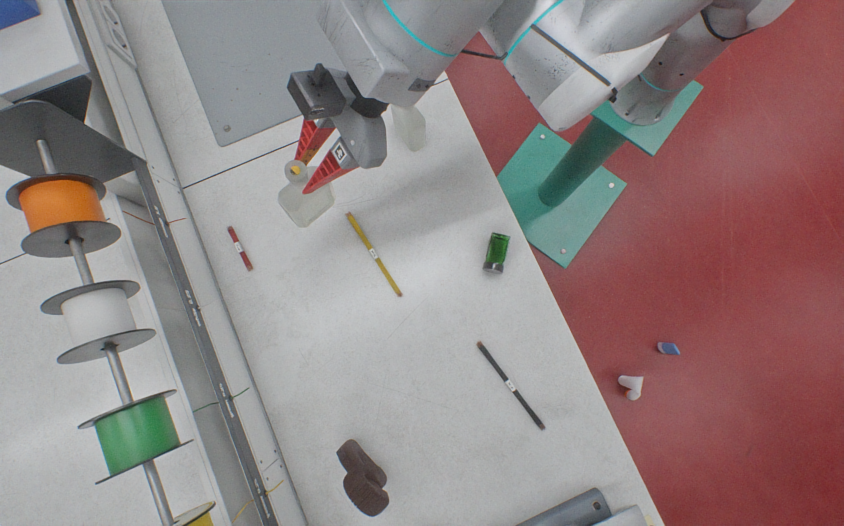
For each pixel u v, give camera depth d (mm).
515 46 420
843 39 1914
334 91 431
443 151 897
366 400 827
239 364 806
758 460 1664
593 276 1766
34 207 532
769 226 1795
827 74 1891
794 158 1837
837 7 1937
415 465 810
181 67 925
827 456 1666
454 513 798
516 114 1867
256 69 922
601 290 1758
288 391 829
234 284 859
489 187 886
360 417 822
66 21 566
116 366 538
